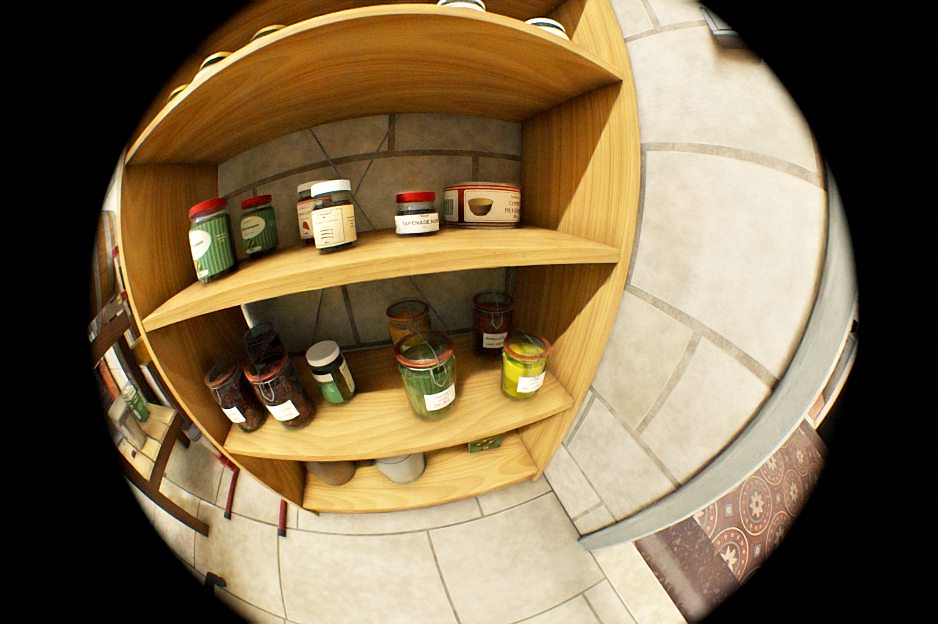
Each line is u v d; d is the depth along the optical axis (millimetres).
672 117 142
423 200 270
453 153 444
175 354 141
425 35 109
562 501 546
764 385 92
